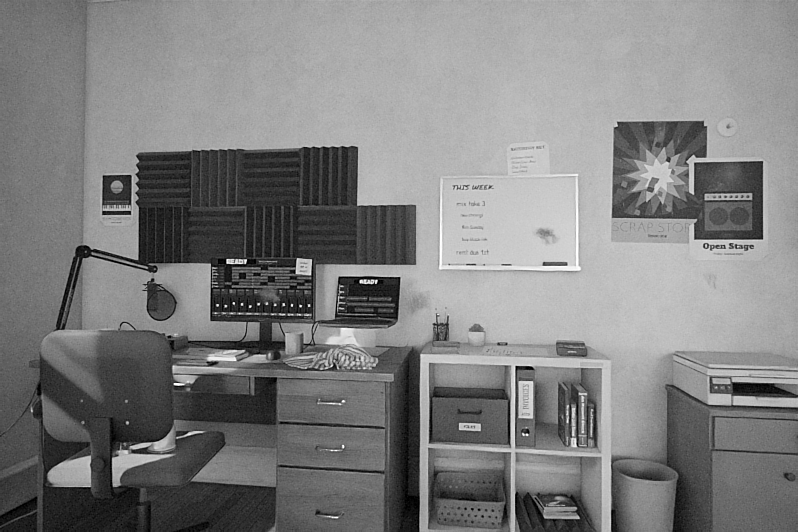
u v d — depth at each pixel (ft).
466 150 8.549
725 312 7.965
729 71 8.009
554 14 8.386
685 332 8.040
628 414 8.138
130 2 9.428
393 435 6.752
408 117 8.691
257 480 8.919
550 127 8.368
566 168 8.324
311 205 8.826
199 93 9.216
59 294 8.941
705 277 8.012
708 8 8.065
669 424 7.896
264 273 8.457
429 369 7.359
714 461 6.529
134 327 9.322
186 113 9.245
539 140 8.389
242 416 8.809
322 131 8.893
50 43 8.721
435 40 8.647
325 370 6.458
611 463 7.550
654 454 8.076
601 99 8.265
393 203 8.704
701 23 8.076
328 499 6.424
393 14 8.752
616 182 8.211
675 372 7.788
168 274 9.246
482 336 8.074
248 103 9.086
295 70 8.976
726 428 6.519
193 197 9.052
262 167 8.968
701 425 6.822
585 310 8.251
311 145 8.916
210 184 8.997
